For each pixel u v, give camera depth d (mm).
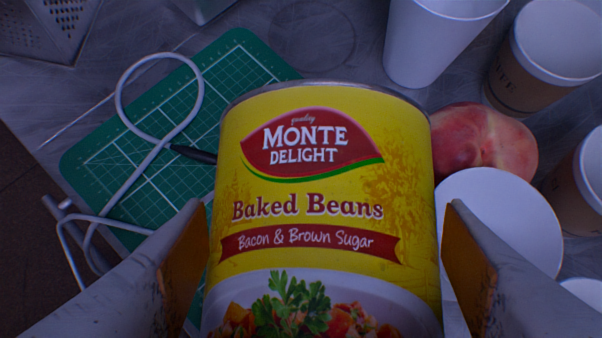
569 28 387
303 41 453
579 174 319
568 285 299
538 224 291
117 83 425
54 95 417
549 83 353
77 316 80
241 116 141
